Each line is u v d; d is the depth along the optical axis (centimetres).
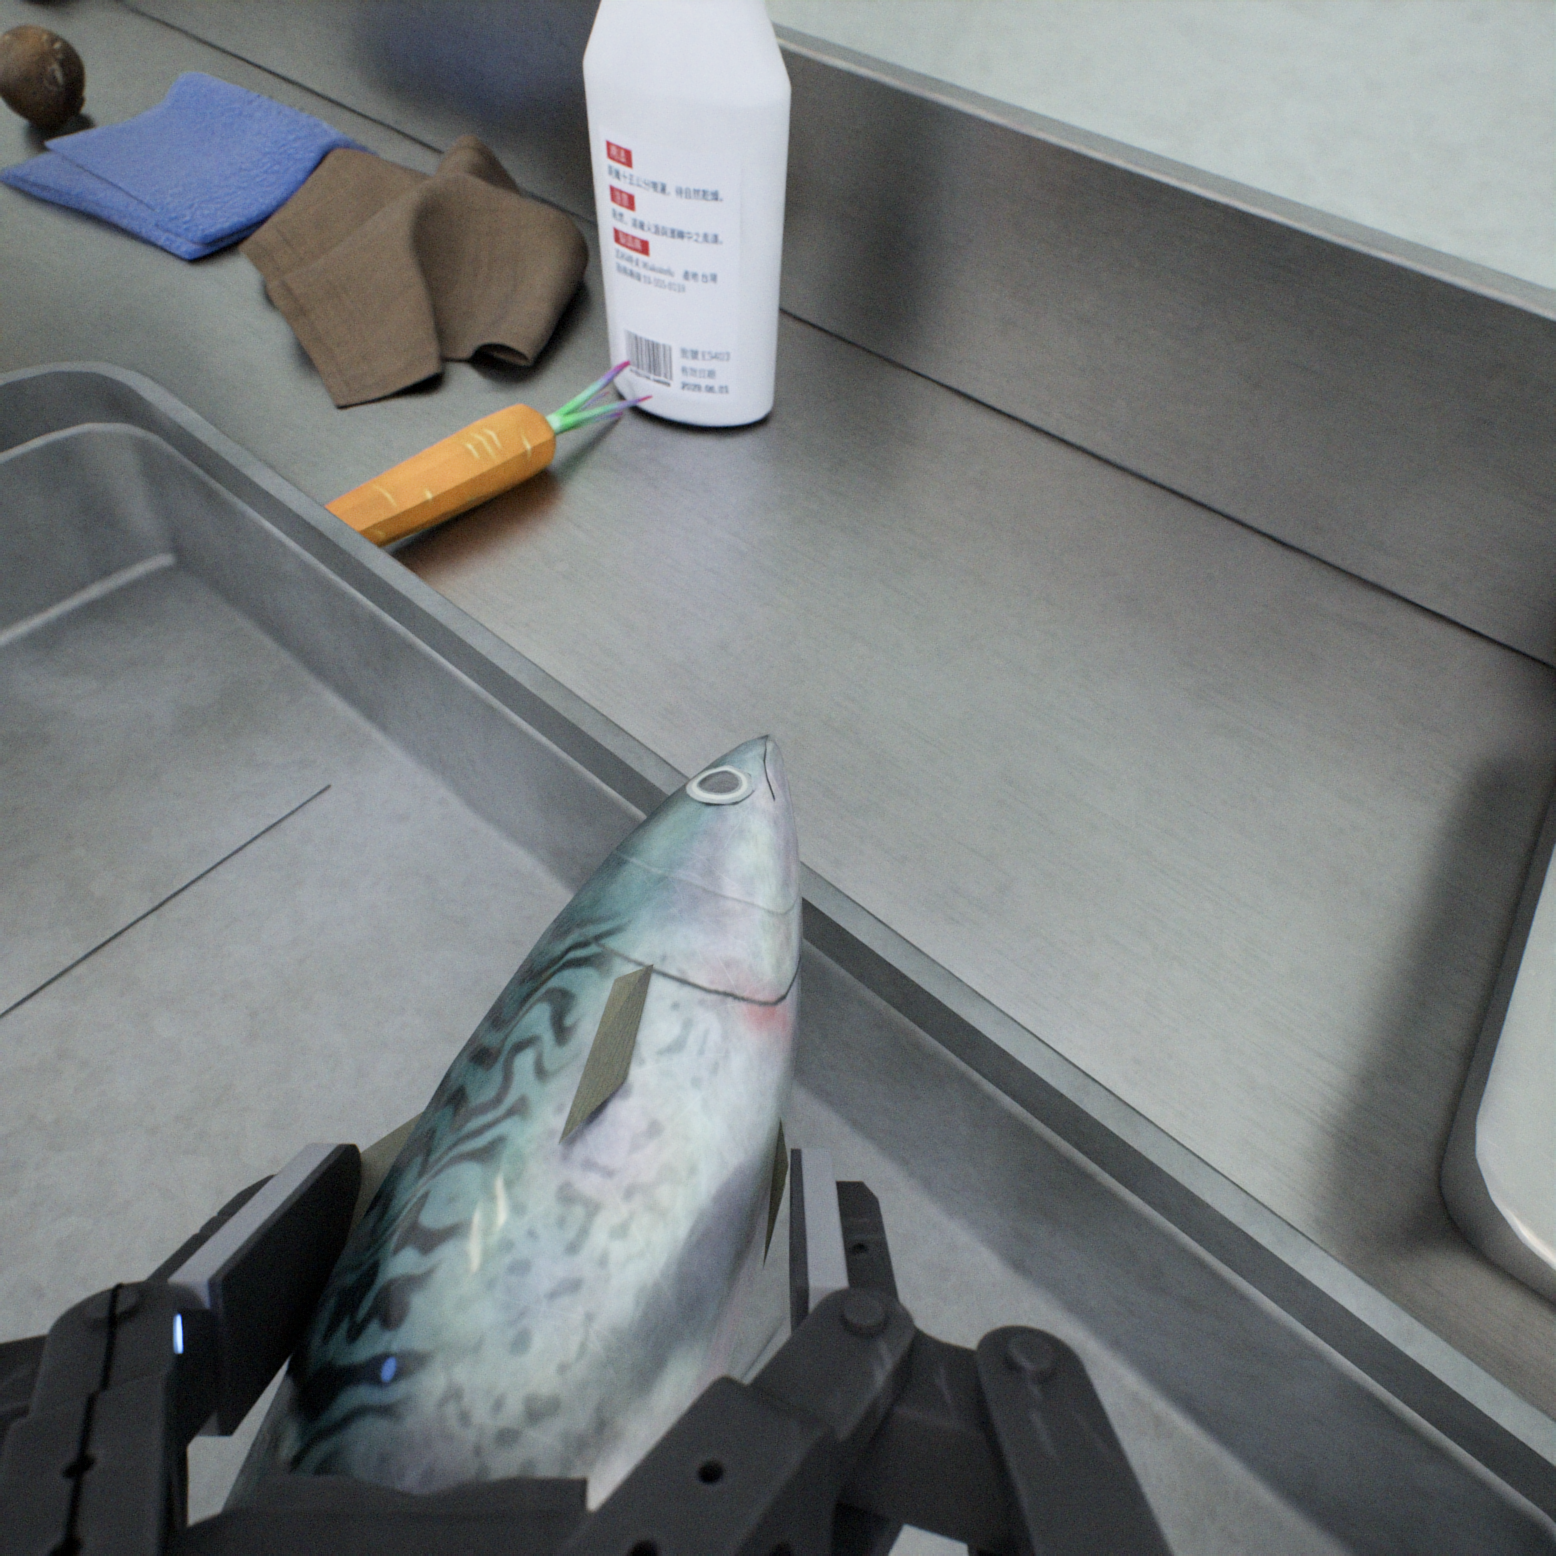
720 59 31.7
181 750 31.0
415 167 57.6
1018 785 32.7
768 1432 8.2
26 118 56.0
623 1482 7.7
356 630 29.3
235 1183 23.5
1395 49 30.6
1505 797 33.8
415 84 56.5
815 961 22.5
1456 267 32.1
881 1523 9.9
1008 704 34.9
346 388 43.5
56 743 30.8
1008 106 38.0
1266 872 31.2
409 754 31.0
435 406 43.4
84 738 31.0
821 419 44.8
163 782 30.2
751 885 17.2
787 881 18.0
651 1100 14.0
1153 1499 20.9
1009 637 37.0
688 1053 14.6
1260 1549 20.5
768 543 39.3
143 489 33.9
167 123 56.1
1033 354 43.0
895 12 39.3
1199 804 32.7
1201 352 38.4
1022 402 45.0
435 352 44.1
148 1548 7.0
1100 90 36.5
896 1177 24.4
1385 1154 25.9
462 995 26.7
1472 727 35.7
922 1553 20.1
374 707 31.2
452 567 37.2
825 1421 8.9
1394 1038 28.0
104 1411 8.3
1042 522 41.3
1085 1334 22.5
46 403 31.2
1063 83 37.2
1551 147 29.9
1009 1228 22.7
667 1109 13.9
